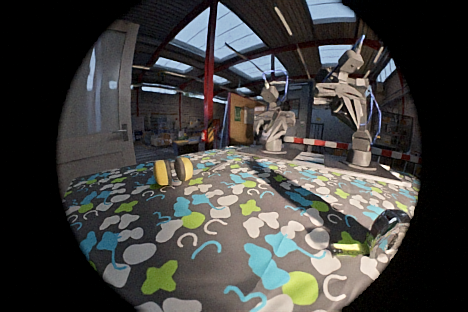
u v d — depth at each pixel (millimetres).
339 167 499
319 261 139
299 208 273
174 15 3498
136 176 408
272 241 186
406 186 297
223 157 734
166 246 163
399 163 3140
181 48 6337
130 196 280
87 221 153
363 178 427
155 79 10845
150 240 167
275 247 174
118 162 856
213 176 453
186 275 123
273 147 790
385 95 4730
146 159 3593
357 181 403
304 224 221
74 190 231
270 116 428
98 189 278
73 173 527
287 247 173
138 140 8494
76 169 549
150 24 3655
